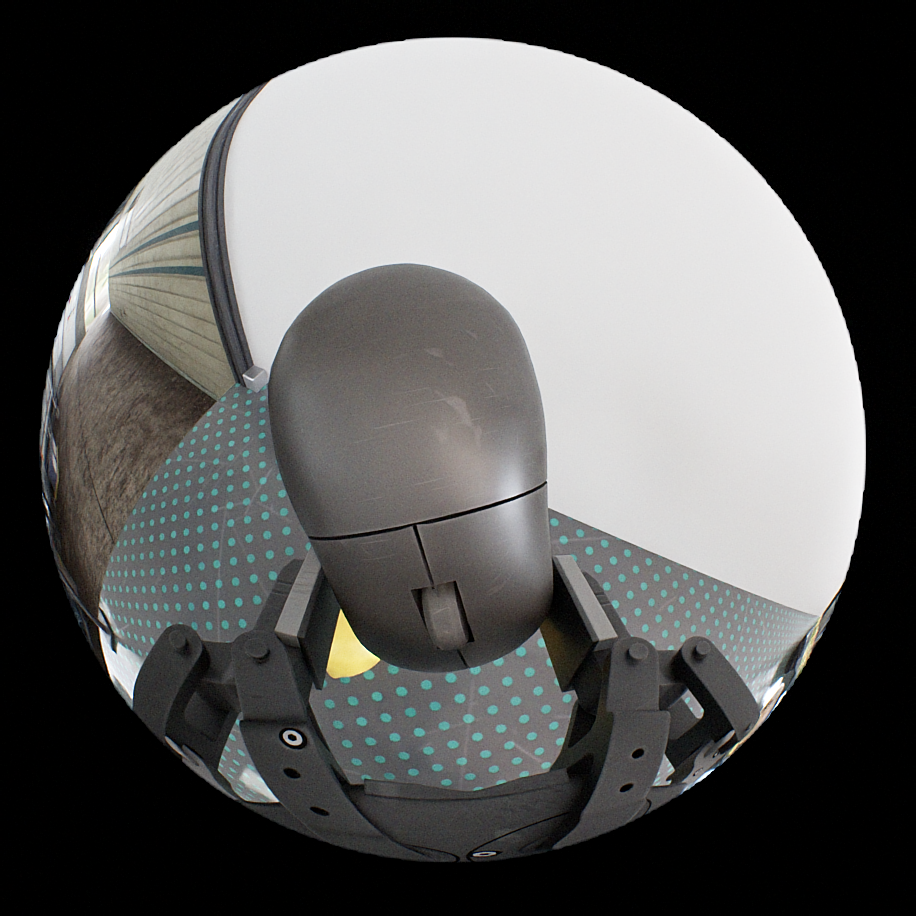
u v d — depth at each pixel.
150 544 0.293
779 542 0.245
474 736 0.237
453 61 0.073
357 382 0.061
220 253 0.299
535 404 0.071
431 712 0.252
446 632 0.064
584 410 0.282
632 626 0.315
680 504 0.299
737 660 0.259
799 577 0.241
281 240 0.273
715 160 0.061
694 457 0.254
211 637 0.253
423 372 0.062
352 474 0.061
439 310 0.066
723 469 0.243
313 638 0.062
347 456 0.061
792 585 0.260
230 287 0.347
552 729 0.242
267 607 0.065
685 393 0.221
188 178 0.428
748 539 0.275
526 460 0.068
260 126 0.142
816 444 0.149
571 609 0.075
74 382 1.419
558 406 0.292
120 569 0.250
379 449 0.061
